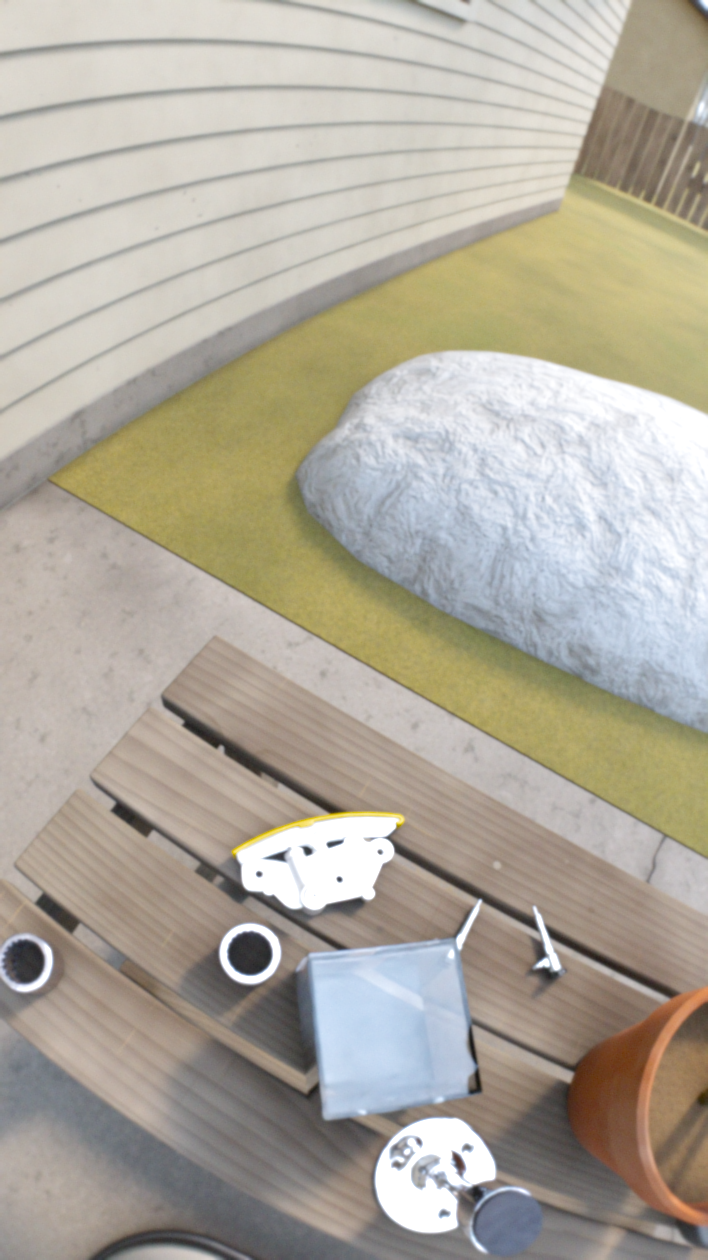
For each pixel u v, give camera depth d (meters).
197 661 0.435
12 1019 0.273
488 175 2.568
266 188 1.358
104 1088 0.264
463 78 1.774
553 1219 0.251
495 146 2.429
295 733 0.416
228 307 1.550
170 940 0.321
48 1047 0.269
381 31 1.246
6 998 0.279
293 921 0.350
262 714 0.420
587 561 1.173
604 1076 0.258
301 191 1.485
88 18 0.635
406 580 1.272
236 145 1.165
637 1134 0.200
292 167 1.390
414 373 1.563
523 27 1.837
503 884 0.377
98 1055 0.274
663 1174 0.206
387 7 1.180
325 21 1.066
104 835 0.349
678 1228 0.230
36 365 1.084
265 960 0.325
